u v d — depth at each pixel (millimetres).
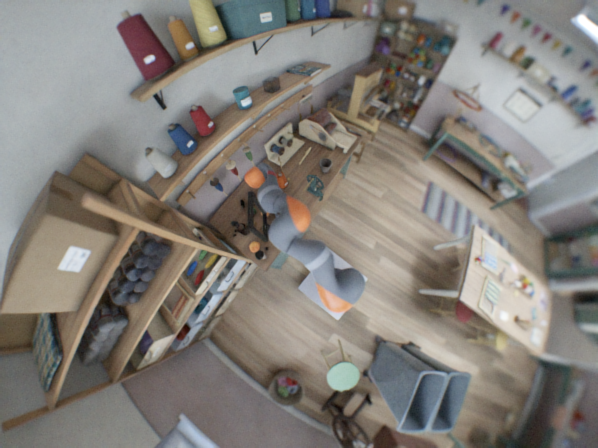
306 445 748
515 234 1725
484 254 1030
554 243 1307
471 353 1189
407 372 777
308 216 653
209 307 1119
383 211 2036
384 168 2307
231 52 588
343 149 1440
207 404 744
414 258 1774
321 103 1698
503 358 1032
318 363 1395
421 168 2301
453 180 2200
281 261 1587
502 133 1452
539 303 718
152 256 611
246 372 1359
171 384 705
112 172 423
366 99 1499
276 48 769
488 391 893
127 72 303
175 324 865
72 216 217
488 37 750
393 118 2580
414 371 728
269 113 1102
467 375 583
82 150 301
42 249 145
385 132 2641
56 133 196
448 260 1716
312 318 1599
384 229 1942
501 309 813
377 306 1600
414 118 2283
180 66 373
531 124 1011
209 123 650
